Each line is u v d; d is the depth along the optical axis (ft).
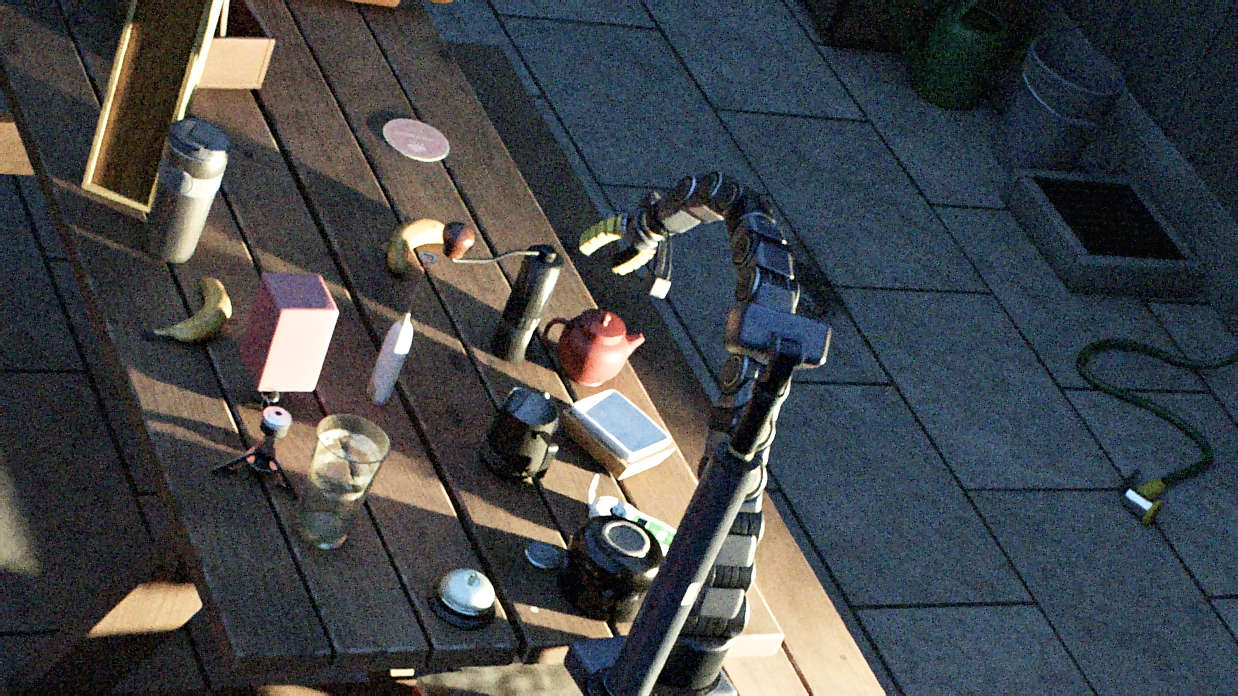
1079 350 18.773
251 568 10.630
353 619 10.619
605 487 11.739
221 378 11.411
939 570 16.407
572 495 11.624
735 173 18.915
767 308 9.495
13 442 14.474
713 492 9.786
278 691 11.877
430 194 12.903
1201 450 18.385
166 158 11.524
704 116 19.340
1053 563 16.854
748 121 19.497
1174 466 18.125
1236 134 19.579
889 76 20.721
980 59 20.363
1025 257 19.436
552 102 18.786
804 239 18.595
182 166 11.487
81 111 12.450
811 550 16.123
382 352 11.469
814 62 20.480
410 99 13.469
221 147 11.549
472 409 11.819
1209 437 18.541
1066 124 19.795
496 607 10.948
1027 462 17.556
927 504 16.852
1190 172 19.998
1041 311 18.974
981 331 18.512
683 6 20.424
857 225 18.964
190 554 10.648
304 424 11.368
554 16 19.665
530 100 15.845
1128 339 19.106
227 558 10.625
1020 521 17.057
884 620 15.876
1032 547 16.900
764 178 18.999
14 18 12.819
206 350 11.535
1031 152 20.090
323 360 11.719
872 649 15.651
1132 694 16.173
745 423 9.630
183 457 10.964
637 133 18.863
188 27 11.471
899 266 18.760
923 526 16.672
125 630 11.307
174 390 11.244
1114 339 18.897
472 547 11.266
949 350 18.201
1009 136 20.158
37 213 15.969
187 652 13.791
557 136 18.486
